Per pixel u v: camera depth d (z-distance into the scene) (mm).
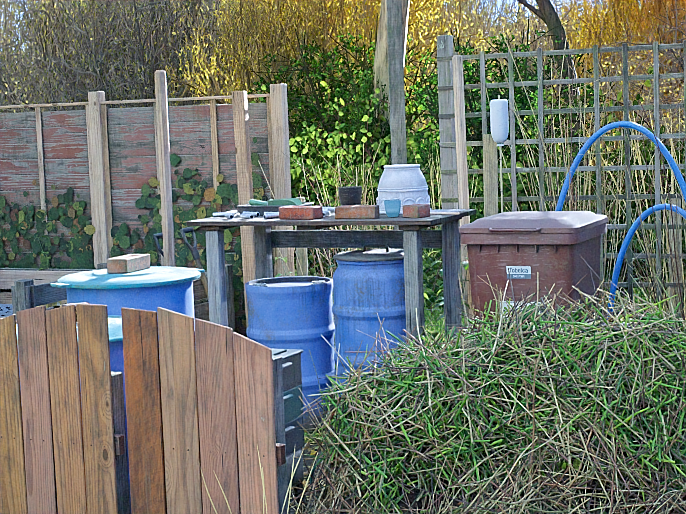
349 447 5132
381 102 17857
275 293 7667
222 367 4943
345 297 7506
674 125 17427
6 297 9639
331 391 5232
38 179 9709
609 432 4732
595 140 7705
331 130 18944
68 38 22689
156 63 22441
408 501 4956
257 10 21435
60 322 5180
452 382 5033
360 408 5097
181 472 5062
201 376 4981
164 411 5066
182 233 8621
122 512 5233
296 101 19351
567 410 4875
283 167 8906
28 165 9726
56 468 5260
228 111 9066
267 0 20920
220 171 9132
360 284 7443
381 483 4868
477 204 13812
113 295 6150
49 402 5245
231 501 4985
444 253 7787
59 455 5247
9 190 9822
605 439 4715
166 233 8035
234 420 4946
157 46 22389
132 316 5082
